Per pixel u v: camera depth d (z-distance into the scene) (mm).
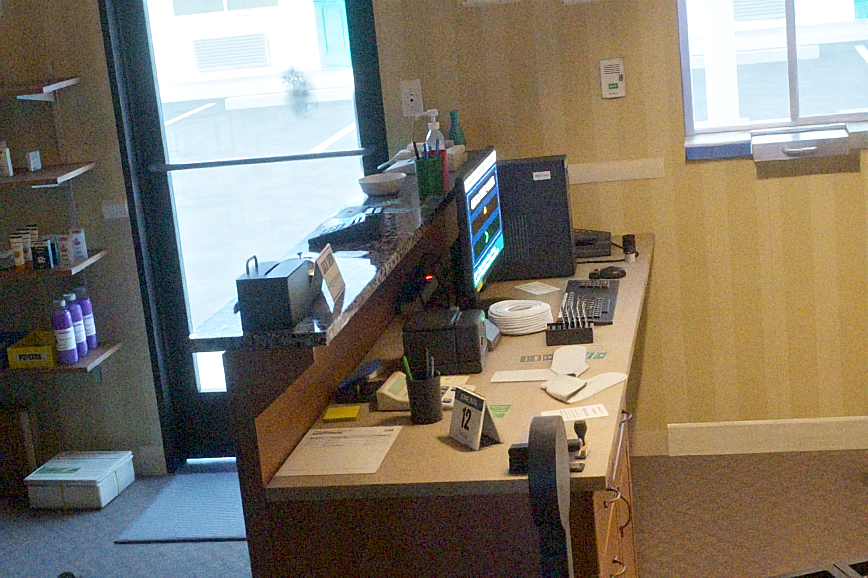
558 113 5004
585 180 5032
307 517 3091
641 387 5178
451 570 3061
